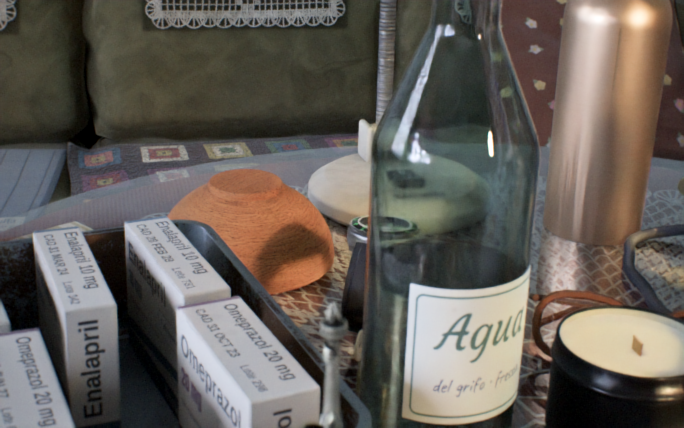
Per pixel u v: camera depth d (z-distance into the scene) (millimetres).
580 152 776
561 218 801
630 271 739
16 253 596
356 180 837
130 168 1804
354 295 613
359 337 568
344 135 2003
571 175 786
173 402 560
